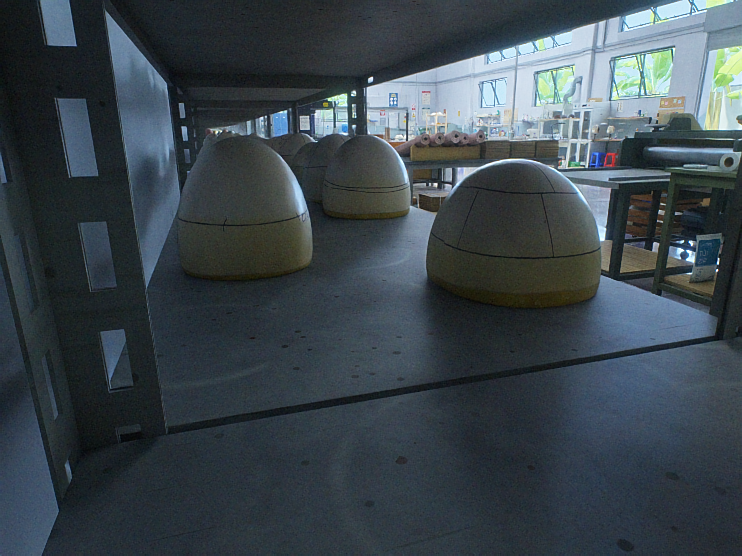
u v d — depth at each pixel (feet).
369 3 1.711
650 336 1.186
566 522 0.628
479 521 0.631
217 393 0.947
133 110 4.265
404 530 0.618
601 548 0.589
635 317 1.306
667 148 11.215
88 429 0.781
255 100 6.911
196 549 0.593
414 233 2.399
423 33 2.250
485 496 0.674
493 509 0.651
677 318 1.296
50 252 0.697
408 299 1.463
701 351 1.104
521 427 0.829
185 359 1.090
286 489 0.691
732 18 32.420
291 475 0.719
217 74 3.697
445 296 1.486
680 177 7.857
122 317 0.750
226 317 1.335
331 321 1.299
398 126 76.132
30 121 0.648
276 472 0.725
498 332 1.218
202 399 0.926
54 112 0.653
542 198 1.364
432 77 75.762
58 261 0.703
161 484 0.703
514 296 1.365
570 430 0.820
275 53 2.782
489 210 1.390
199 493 0.685
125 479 0.714
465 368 1.036
